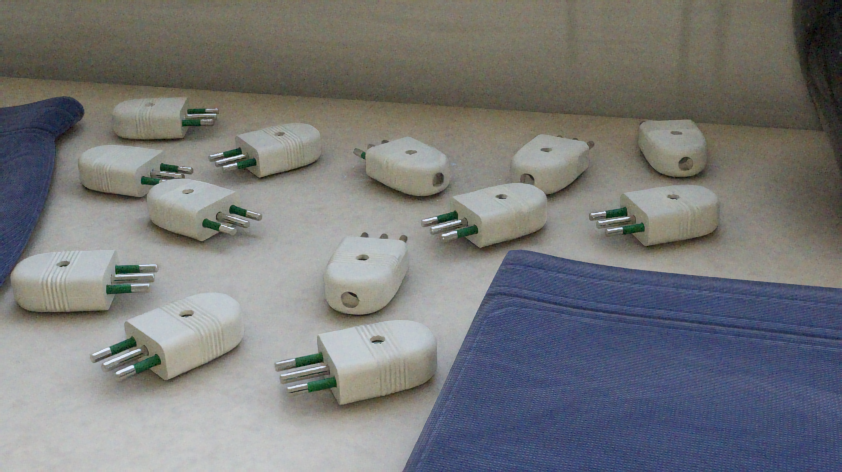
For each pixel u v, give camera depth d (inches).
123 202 25.04
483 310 17.21
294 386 17.73
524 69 29.75
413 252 22.56
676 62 28.65
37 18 32.88
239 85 32.10
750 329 16.65
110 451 17.15
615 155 26.56
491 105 30.41
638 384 15.30
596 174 25.64
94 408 18.15
